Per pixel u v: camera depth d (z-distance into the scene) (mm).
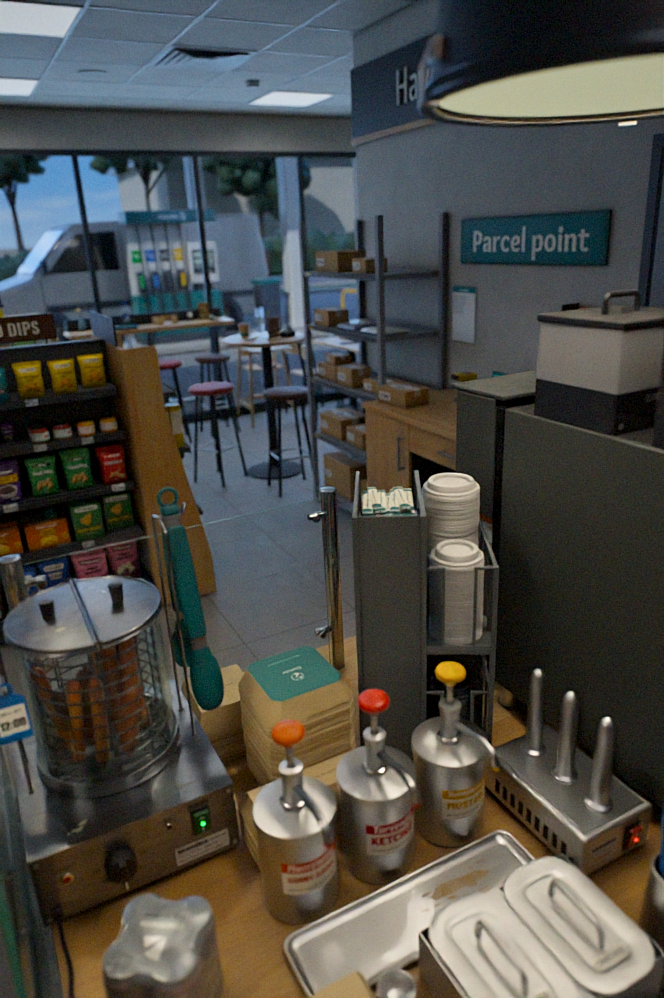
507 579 1236
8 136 6018
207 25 4001
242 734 1236
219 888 995
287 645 3344
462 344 3995
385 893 968
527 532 1164
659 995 831
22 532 3643
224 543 4502
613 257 2985
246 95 5999
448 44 710
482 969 794
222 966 888
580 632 1101
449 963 799
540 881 897
